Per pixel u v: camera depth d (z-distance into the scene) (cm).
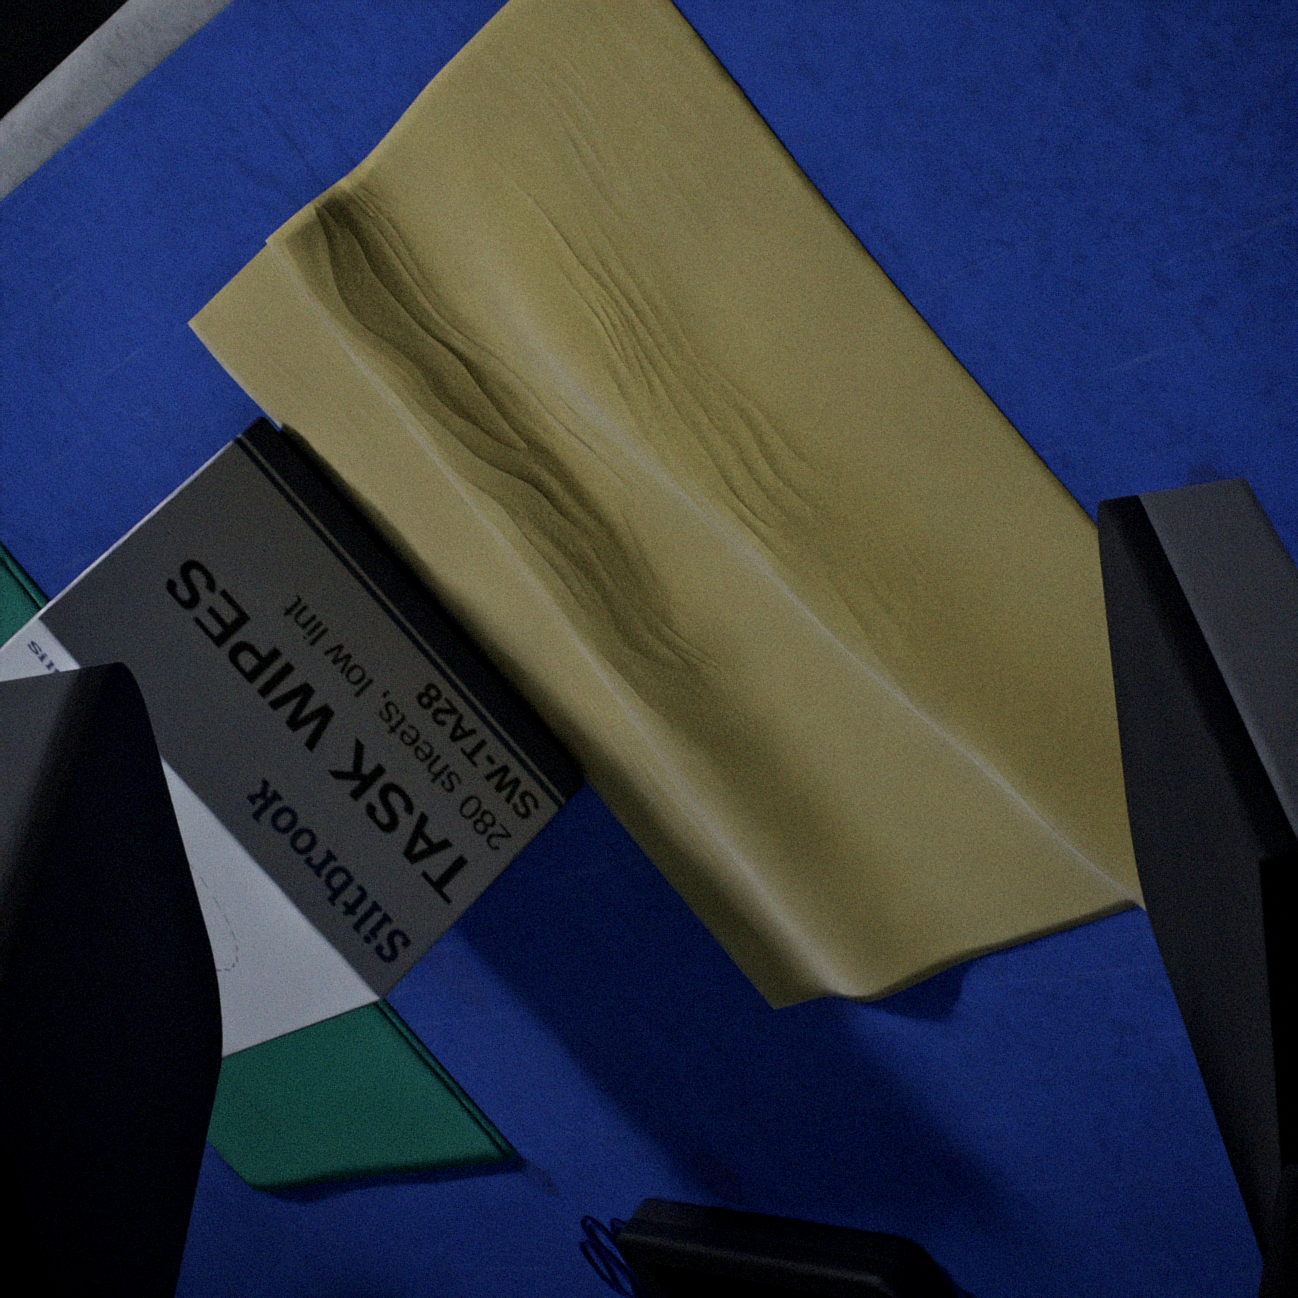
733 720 64.0
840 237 52.6
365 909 66.4
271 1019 71.2
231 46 60.5
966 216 50.3
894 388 54.3
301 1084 94.1
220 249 65.8
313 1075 93.0
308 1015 69.4
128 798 13.0
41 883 11.3
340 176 61.1
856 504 56.8
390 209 60.4
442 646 69.1
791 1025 72.3
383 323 61.3
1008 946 63.9
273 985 69.6
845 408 55.6
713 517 58.1
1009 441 53.3
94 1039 11.7
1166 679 11.6
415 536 68.4
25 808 11.9
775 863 65.7
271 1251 108.2
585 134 55.2
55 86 66.4
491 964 80.6
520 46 54.7
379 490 68.1
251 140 62.3
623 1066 79.6
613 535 62.6
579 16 53.1
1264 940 9.9
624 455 60.9
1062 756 56.7
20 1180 10.3
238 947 69.5
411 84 57.6
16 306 73.6
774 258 54.1
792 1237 78.4
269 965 68.9
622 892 73.3
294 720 66.8
